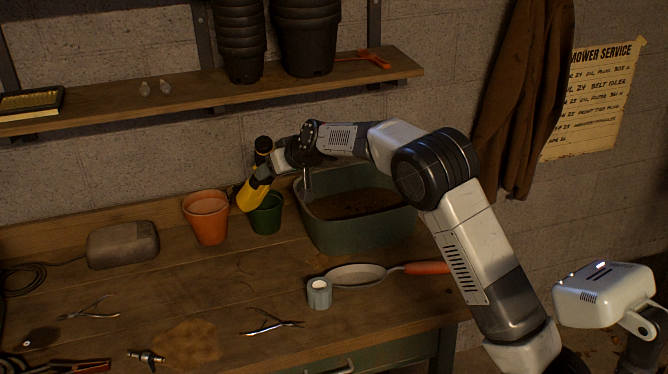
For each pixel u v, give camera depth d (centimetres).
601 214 210.8
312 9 118.5
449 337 134.4
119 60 131.1
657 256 235.3
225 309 126.3
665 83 187.2
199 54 134.0
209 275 136.2
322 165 162.6
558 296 59.5
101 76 131.7
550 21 148.1
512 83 153.1
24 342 119.4
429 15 149.2
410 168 79.3
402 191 83.9
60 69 128.2
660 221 224.0
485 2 152.1
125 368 112.9
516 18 146.4
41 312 127.0
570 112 180.4
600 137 190.1
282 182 156.7
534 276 217.3
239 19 117.0
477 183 80.6
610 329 234.1
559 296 59.4
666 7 171.5
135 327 122.3
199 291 131.6
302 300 128.1
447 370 140.8
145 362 112.9
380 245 142.3
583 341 229.5
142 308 127.3
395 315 123.4
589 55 171.3
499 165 178.7
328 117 155.4
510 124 168.8
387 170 87.4
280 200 149.6
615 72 177.8
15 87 125.3
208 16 132.2
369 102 156.9
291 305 126.8
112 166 143.6
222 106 123.2
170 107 118.7
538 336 78.4
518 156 168.5
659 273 229.0
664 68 183.7
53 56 126.5
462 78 162.1
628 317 56.2
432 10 148.6
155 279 135.5
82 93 125.1
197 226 141.5
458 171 78.7
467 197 79.5
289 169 116.7
